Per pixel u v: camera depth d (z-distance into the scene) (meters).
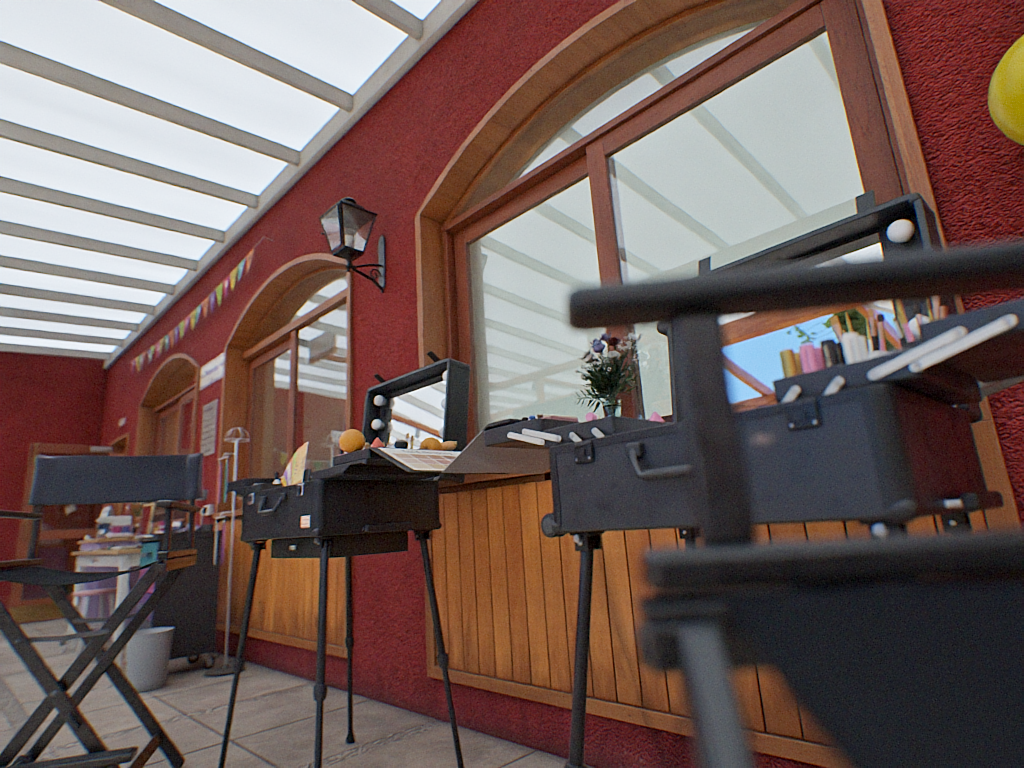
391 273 3.088
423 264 2.870
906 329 0.941
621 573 1.842
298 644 3.261
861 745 0.190
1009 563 0.288
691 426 0.330
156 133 3.754
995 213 1.289
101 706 2.913
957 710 0.207
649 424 1.106
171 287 6.011
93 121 3.590
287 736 2.306
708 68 1.999
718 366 0.335
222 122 3.705
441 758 1.991
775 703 1.474
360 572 2.945
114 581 5.095
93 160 3.788
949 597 0.283
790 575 0.298
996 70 1.143
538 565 2.091
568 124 2.759
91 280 5.519
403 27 2.992
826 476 0.731
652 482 0.922
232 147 3.968
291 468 2.062
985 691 0.217
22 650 1.656
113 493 2.157
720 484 0.320
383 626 2.746
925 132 1.405
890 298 0.346
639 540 1.810
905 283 0.326
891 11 1.492
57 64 3.108
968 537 0.295
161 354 6.271
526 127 2.672
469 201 2.949
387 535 1.874
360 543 1.802
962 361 0.757
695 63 2.295
